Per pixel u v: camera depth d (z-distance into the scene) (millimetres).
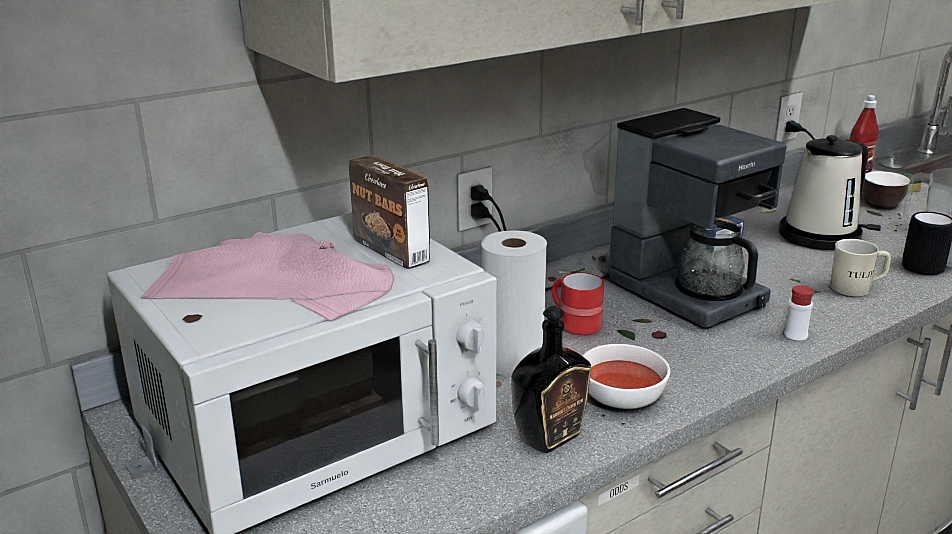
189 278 1313
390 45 1258
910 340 1882
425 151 1735
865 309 1799
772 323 1749
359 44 1229
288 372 1167
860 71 2488
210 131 1475
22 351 1419
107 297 1468
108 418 1476
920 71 2664
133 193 1436
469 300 1308
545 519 1340
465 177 1805
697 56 2089
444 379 1332
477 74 1745
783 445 1733
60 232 1391
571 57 1869
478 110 1776
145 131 1414
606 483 1370
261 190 1562
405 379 1288
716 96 2175
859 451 1934
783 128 2363
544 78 1846
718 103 2188
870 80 2531
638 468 1406
